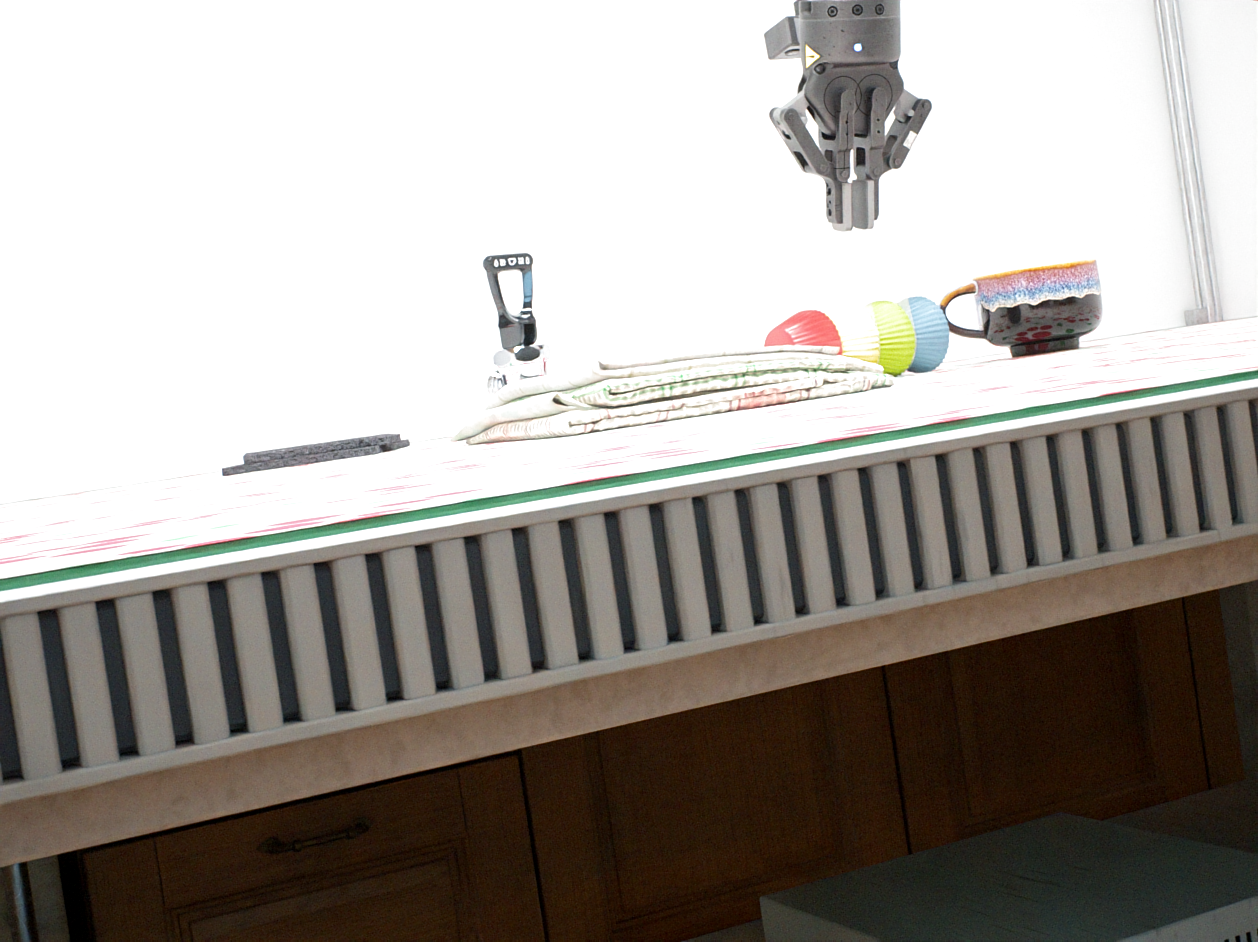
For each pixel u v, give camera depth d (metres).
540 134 1.855
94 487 1.661
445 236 1.809
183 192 1.704
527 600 0.472
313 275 1.752
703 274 1.925
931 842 2.212
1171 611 2.371
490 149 1.832
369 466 1.057
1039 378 0.876
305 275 1.749
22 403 1.638
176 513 0.729
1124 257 2.154
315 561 0.446
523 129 1.847
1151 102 2.180
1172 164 2.189
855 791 2.173
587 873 2.032
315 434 1.747
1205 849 1.488
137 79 1.691
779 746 2.136
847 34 1.409
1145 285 2.165
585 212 1.872
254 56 1.737
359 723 0.449
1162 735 2.358
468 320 1.815
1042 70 2.116
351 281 1.767
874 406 0.810
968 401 0.702
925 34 2.051
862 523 0.511
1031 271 1.579
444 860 1.972
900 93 1.460
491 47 1.836
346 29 1.775
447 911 1.969
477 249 1.822
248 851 1.883
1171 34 2.171
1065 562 0.538
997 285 1.595
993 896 1.445
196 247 1.707
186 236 1.704
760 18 1.965
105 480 1.665
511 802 1.999
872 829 2.180
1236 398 0.567
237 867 1.878
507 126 1.840
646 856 2.063
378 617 0.456
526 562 0.473
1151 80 2.181
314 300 1.752
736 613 0.494
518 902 1.998
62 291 1.656
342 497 0.646
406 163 1.795
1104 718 2.324
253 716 0.439
